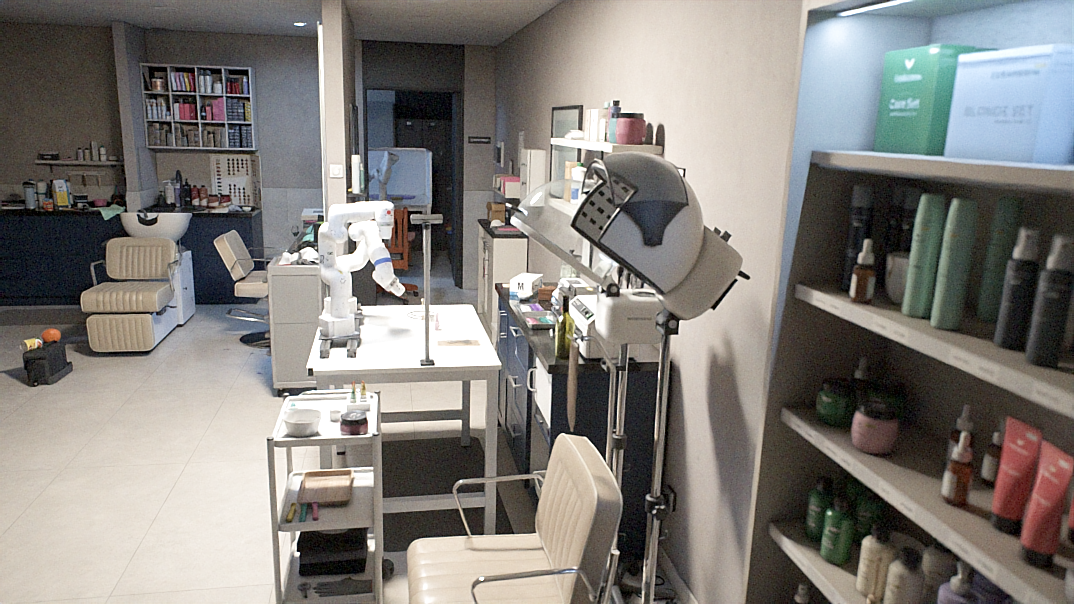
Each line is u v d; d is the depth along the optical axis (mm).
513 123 6997
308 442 2530
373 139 10681
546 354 3122
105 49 7364
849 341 1704
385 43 7837
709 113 2728
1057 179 1002
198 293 7438
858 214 1532
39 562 3158
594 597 2062
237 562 3201
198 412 4795
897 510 1697
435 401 5107
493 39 7397
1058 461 1077
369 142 10681
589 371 3029
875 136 1523
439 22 6244
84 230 7151
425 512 3638
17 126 7382
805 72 1541
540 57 5722
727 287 2169
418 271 9480
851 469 1453
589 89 4345
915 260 1356
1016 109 1146
